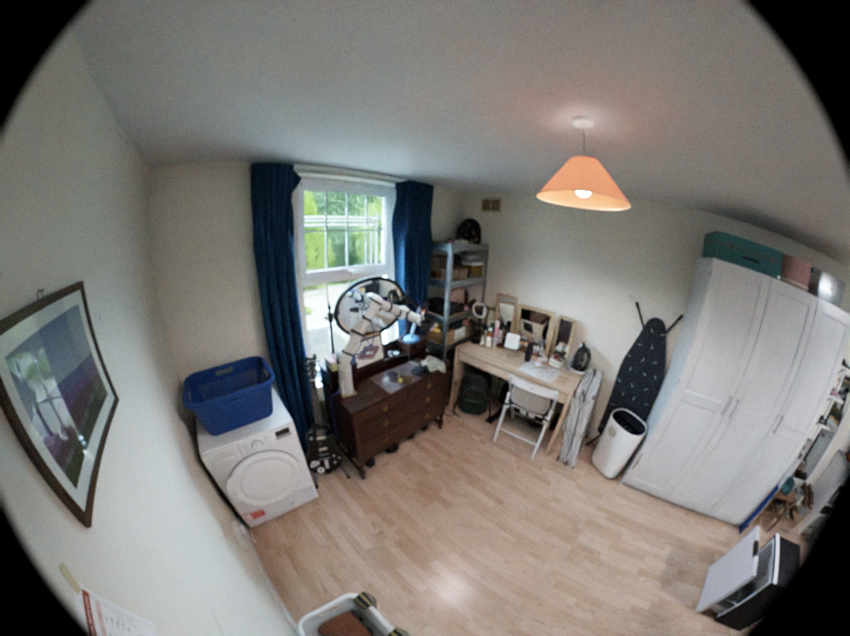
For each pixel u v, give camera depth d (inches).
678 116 15.17
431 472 76.65
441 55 18.19
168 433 28.28
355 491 67.55
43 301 5.02
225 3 6.08
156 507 13.97
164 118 18.40
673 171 30.93
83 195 9.62
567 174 27.59
